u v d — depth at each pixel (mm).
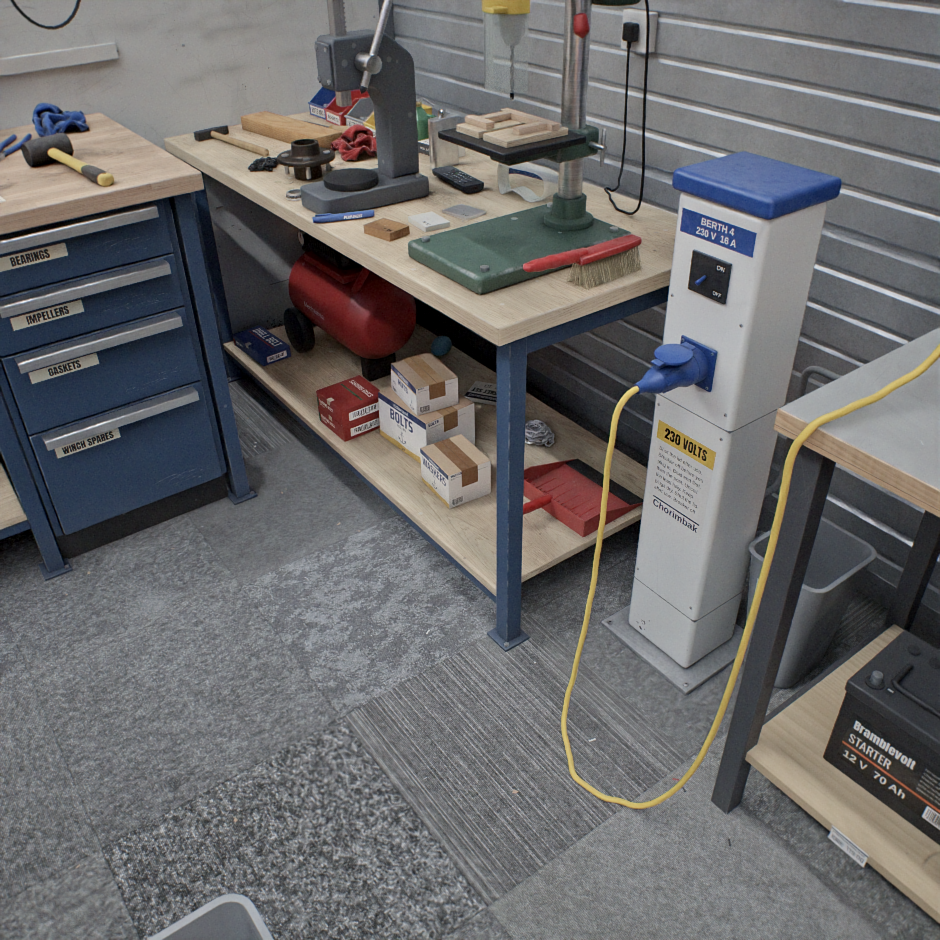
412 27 2710
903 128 1591
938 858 1320
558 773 1673
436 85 2718
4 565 2196
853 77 1633
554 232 1717
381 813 1609
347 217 1890
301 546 2240
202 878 1507
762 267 1338
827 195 1334
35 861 1534
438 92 2723
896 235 1678
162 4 2357
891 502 1906
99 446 2067
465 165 2220
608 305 1590
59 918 1448
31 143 1921
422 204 1975
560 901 1465
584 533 2025
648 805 1569
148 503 2221
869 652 1670
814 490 1159
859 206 1720
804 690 1623
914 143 1585
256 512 2359
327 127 2516
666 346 1472
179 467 2227
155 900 1474
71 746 1739
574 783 1654
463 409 2252
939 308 1664
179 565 2187
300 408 2528
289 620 2023
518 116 1592
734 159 1424
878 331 1788
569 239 1684
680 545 1723
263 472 2512
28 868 1523
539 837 1563
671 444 1639
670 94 1999
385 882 1498
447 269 1610
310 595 2091
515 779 1664
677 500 1682
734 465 1570
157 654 1941
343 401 2361
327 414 2408
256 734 1759
